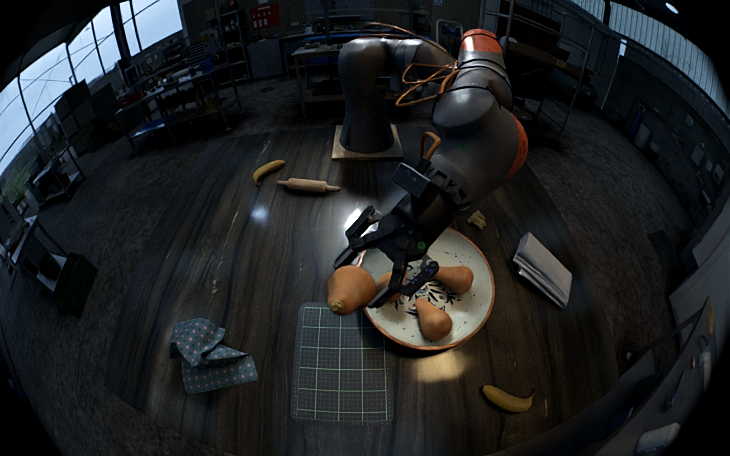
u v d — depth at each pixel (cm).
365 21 401.3
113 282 133.7
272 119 295.9
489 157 27.6
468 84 28.5
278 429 36.1
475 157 28.0
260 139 109.6
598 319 44.7
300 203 79.1
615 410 44.5
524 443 55.3
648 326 84.0
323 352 48.4
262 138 110.1
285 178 88.1
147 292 55.6
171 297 55.5
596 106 474.6
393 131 106.3
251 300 56.7
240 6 340.2
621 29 235.1
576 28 306.5
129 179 236.0
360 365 46.4
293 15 379.8
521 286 56.4
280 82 417.4
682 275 94.2
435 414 38.1
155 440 62.3
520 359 43.4
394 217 33.4
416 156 95.4
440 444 33.1
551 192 193.8
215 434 32.7
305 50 233.7
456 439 33.4
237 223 74.1
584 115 388.0
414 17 389.4
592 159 245.6
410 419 37.9
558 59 164.4
